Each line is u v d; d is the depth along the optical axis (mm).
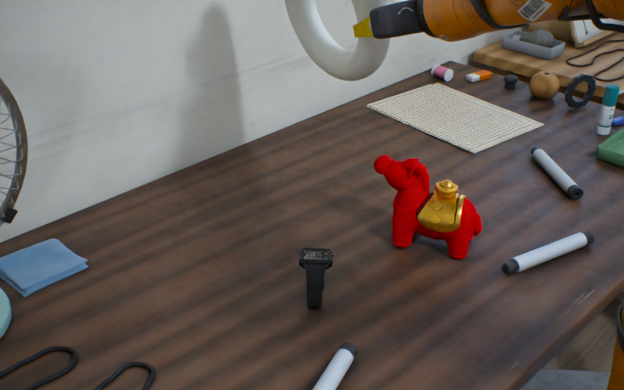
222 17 1322
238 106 1426
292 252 1124
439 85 1709
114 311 998
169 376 894
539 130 1512
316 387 853
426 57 1822
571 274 1085
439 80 1743
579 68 1825
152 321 981
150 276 1067
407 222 1115
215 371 903
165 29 1244
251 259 1107
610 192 1296
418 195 1107
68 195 1222
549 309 1015
